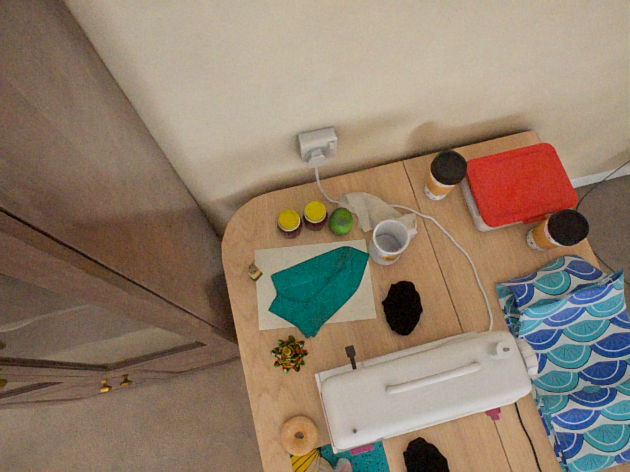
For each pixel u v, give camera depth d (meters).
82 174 0.504
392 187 1.278
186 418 1.783
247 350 1.139
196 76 0.791
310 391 1.109
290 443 1.050
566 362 1.112
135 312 0.661
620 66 1.150
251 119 0.954
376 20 0.775
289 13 0.712
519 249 1.222
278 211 1.256
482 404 0.838
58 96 0.491
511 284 1.103
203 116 0.903
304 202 1.264
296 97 0.922
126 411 1.790
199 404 1.799
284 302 1.163
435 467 1.048
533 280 1.101
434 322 1.161
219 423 1.777
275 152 1.111
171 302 0.744
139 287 0.607
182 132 0.935
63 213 0.436
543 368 1.110
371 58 0.867
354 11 0.743
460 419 1.089
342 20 0.755
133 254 0.609
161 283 0.706
